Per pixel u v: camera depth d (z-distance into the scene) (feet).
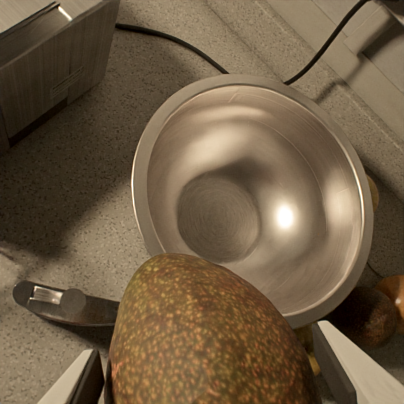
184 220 1.677
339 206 1.593
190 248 1.652
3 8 1.090
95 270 1.513
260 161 1.786
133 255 1.573
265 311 0.438
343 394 0.330
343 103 1.899
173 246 1.605
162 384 0.361
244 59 2.014
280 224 1.767
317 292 1.410
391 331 1.538
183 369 0.362
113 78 1.754
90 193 1.586
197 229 1.685
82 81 1.543
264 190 1.806
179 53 1.900
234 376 0.357
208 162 1.758
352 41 1.669
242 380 0.357
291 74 1.982
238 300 0.433
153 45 1.866
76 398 0.349
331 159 1.590
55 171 1.566
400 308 1.659
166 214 1.639
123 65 1.787
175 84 1.846
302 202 1.740
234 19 1.979
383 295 1.581
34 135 1.578
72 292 1.098
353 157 1.519
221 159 1.774
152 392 0.362
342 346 0.365
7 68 1.077
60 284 1.461
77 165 1.600
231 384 0.353
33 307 1.099
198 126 1.637
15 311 1.392
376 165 2.025
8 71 1.092
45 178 1.546
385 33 1.617
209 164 1.762
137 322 0.421
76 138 1.628
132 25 1.835
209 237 1.692
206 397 0.347
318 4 1.717
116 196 1.616
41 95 1.361
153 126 1.288
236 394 0.349
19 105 1.293
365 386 0.306
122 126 1.706
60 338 1.413
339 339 0.377
